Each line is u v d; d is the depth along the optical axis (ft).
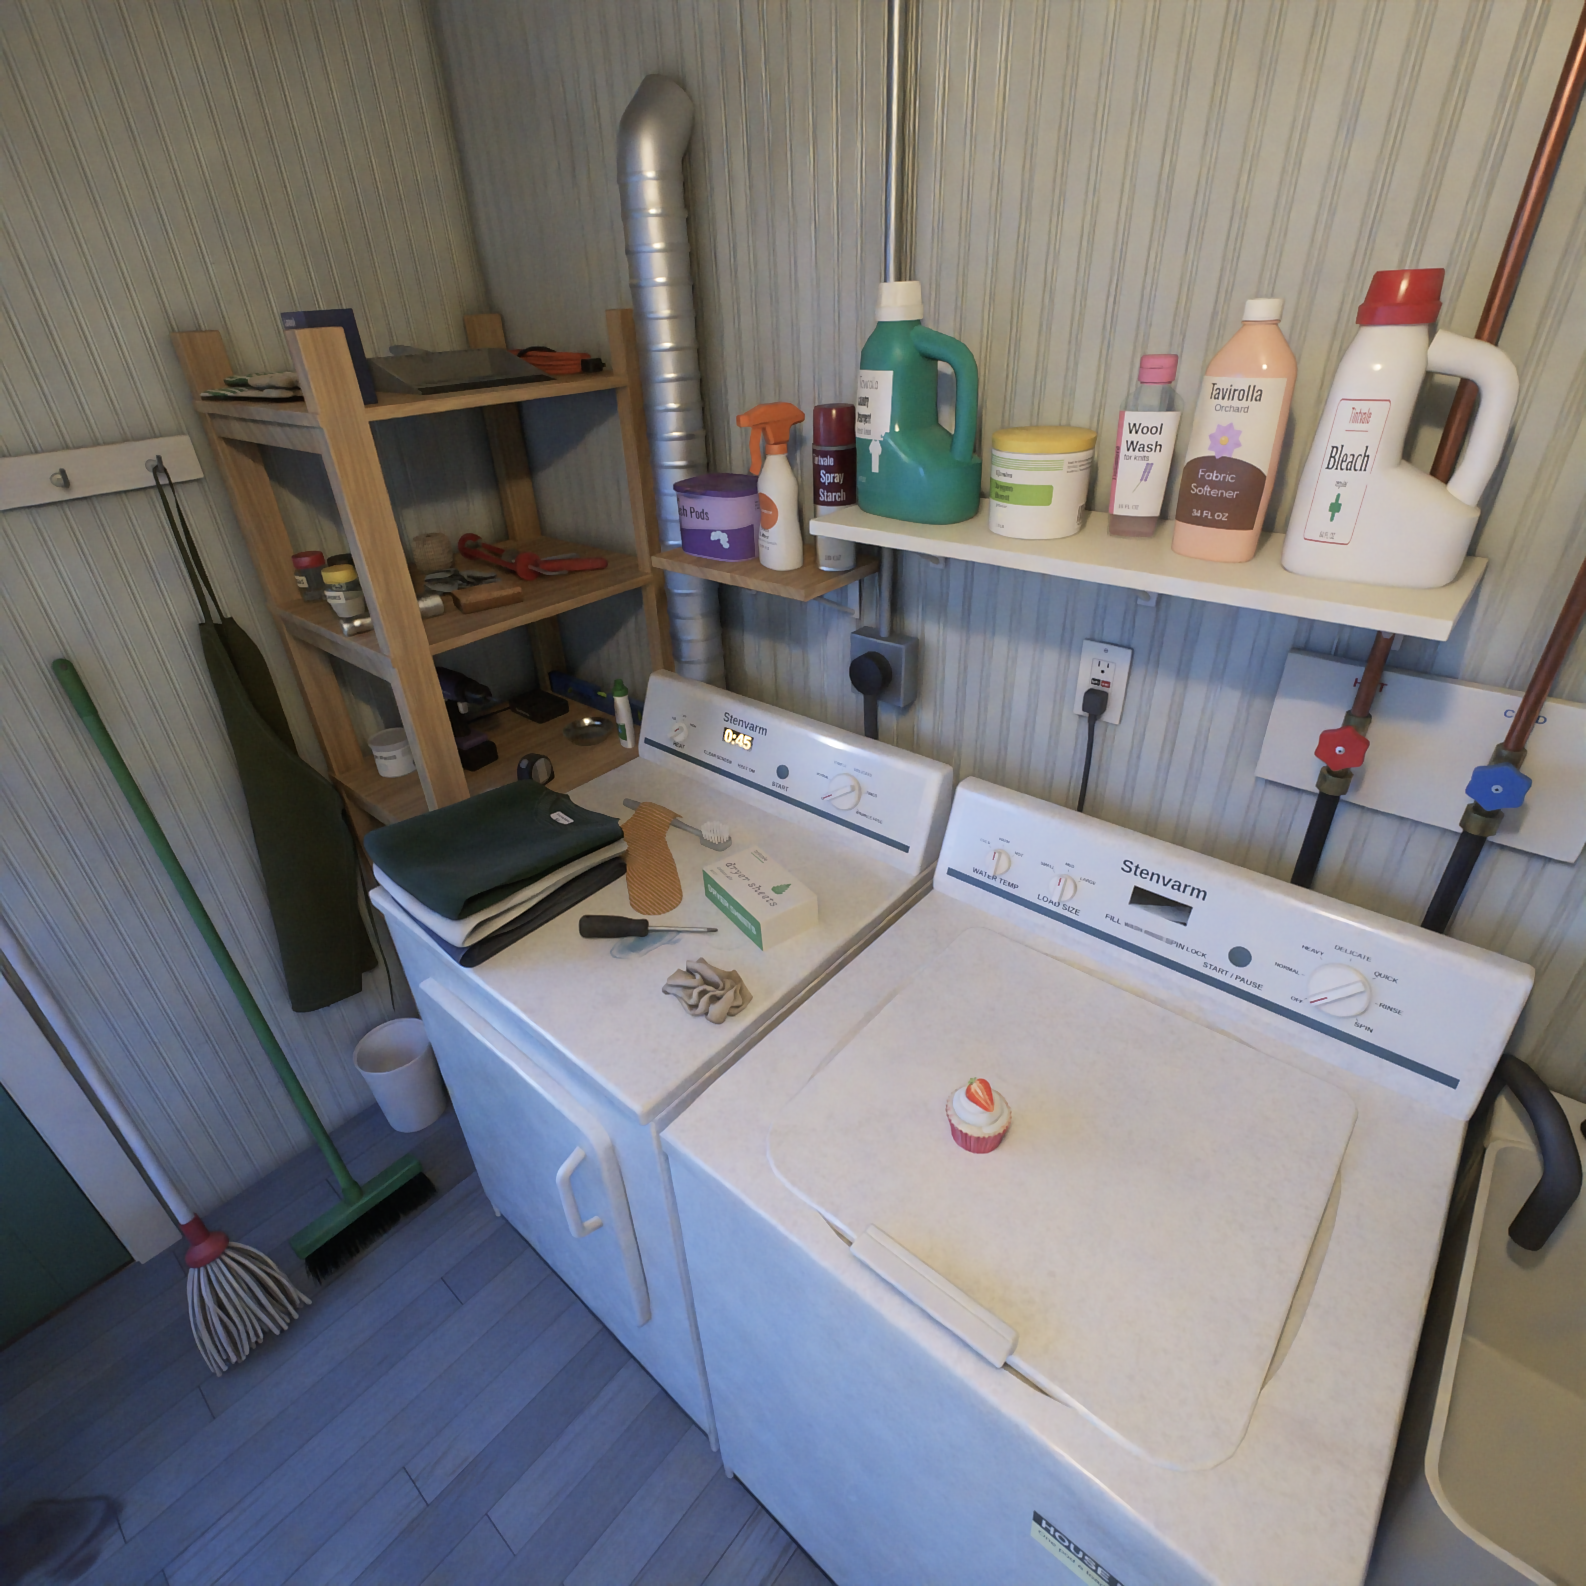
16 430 4.220
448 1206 6.236
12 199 3.970
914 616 4.485
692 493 4.346
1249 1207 2.765
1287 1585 1.985
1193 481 2.877
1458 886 3.105
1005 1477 2.490
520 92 4.798
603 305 5.052
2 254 4.000
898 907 4.349
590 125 4.568
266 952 5.989
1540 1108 2.958
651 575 5.441
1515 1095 3.090
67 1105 5.280
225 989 5.853
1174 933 3.570
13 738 4.580
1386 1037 3.127
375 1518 4.645
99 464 4.447
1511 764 2.783
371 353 5.311
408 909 4.055
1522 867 3.136
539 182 4.985
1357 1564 2.011
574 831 4.455
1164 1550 2.074
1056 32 3.030
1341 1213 2.754
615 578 5.377
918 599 4.423
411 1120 6.733
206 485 4.879
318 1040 6.507
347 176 4.929
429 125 5.164
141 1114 5.689
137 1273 5.901
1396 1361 2.378
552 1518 4.611
